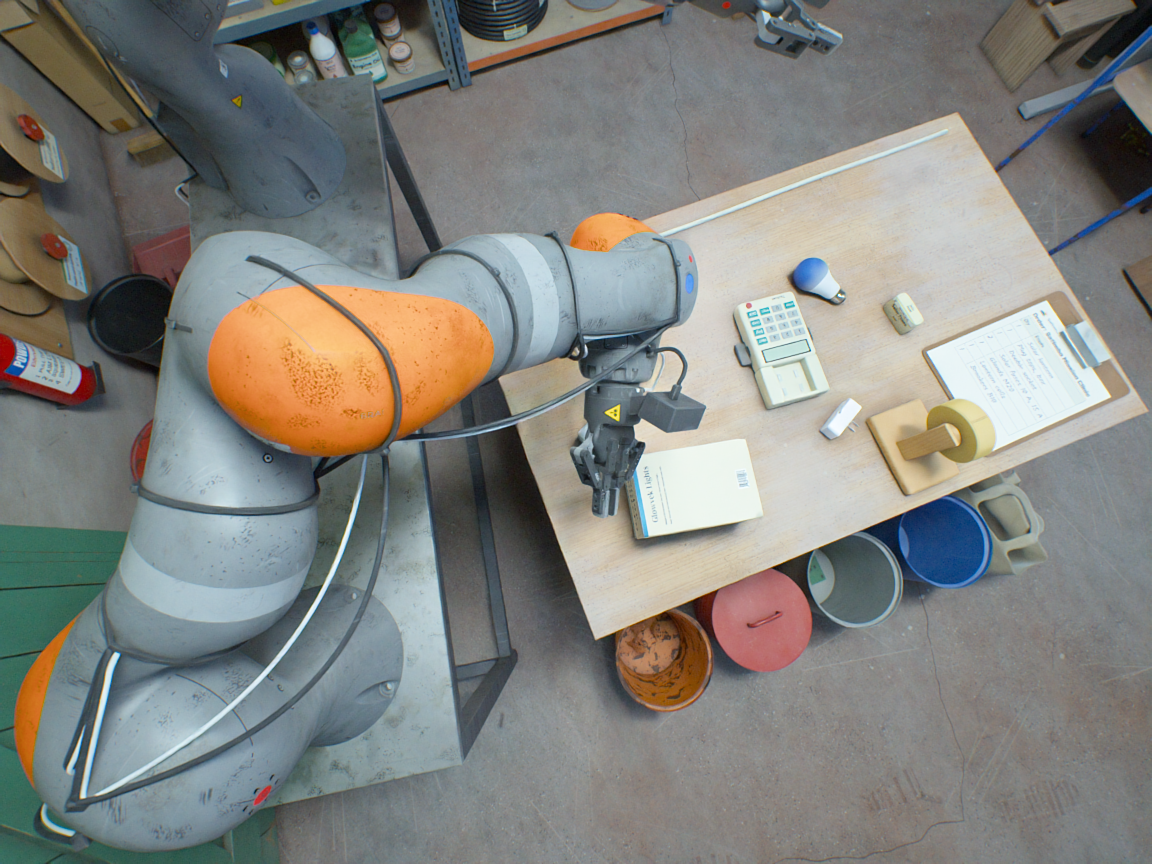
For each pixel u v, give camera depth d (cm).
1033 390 102.1
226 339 34.0
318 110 111.9
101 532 122.3
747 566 94.9
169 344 40.2
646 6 216.9
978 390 102.0
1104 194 210.9
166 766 46.0
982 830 162.3
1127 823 162.9
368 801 162.6
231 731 49.3
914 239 109.4
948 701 170.1
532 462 98.7
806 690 170.4
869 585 157.8
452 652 92.8
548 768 165.1
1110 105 220.1
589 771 165.0
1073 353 103.6
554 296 51.6
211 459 41.4
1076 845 161.5
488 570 164.5
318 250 40.7
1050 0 197.8
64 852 98.5
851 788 164.5
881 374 103.0
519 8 201.7
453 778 164.2
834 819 162.6
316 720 62.7
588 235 64.9
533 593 176.3
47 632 105.0
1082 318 105.8
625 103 218.6
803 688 170.6
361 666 78.4
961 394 101.7
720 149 214.2
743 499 84.8
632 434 73.6
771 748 166.7
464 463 185.7
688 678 151.2
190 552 40.2
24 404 136.6
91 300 174.2
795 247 108.8
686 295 62.4
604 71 222.0
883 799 163.8
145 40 71.3
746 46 225.3
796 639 140.7
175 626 41.7
